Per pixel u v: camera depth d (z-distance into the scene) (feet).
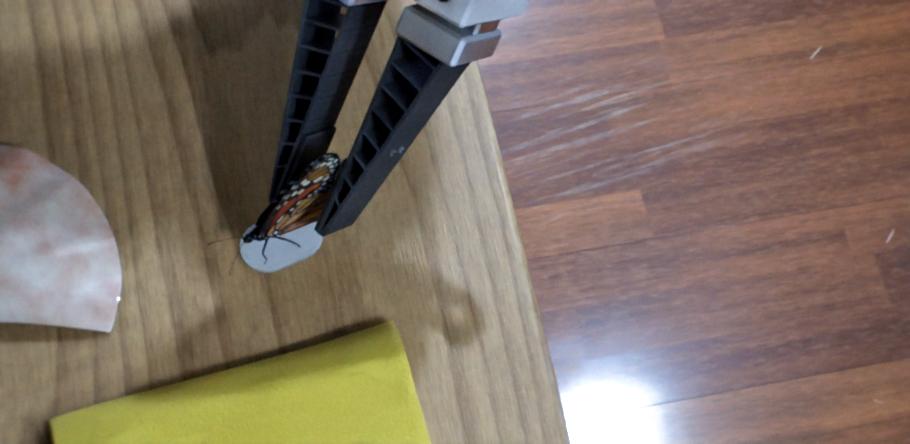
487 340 1.880
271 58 2.028
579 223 5.137
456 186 1.967
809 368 4.973
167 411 1.764
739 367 4.958
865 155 5.326
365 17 1.766
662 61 5.430
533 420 1.841
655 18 5.505
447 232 1.939
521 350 1.878
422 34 1.674
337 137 1.985
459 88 2.029
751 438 4.858
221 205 1.932
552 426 1.840
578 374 4.909
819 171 5.286
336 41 1.742
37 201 1.860
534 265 5.060
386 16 2.068
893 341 5.035
